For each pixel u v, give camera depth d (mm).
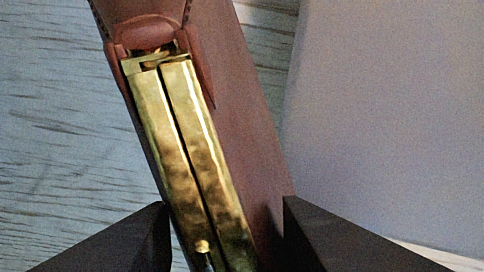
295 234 153
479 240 239
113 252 141
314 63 234
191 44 137
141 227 151
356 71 232
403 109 232
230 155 145
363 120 236
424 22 223
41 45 282
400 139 235
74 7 274
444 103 229
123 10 138
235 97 155
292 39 260
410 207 240
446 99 228
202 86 140
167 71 136
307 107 238
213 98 141
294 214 153
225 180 138
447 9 221
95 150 289
